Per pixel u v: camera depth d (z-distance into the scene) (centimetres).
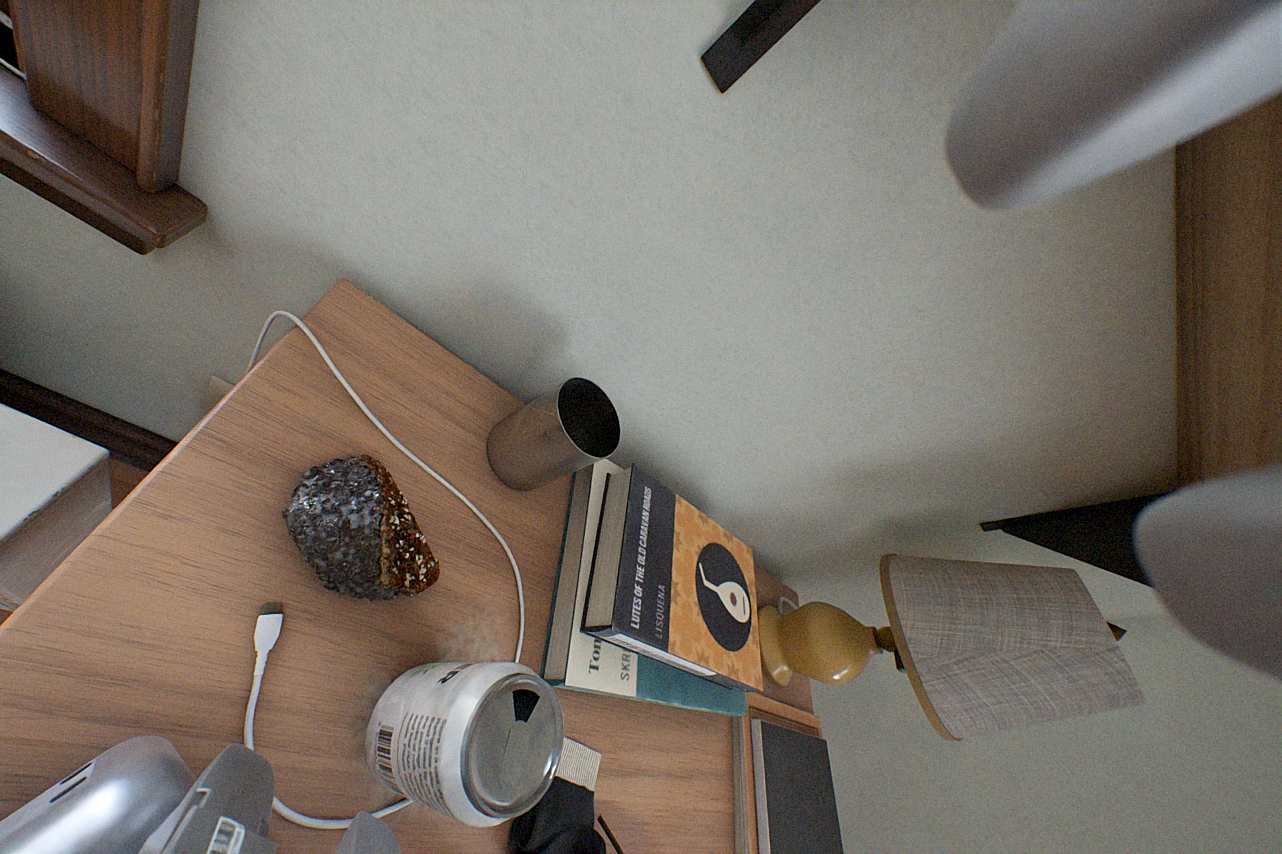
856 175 26.4
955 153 5.8
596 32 22.9
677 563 42.0
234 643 22.8
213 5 24.3
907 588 47.6
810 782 53.0
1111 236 27.1
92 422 65.2
